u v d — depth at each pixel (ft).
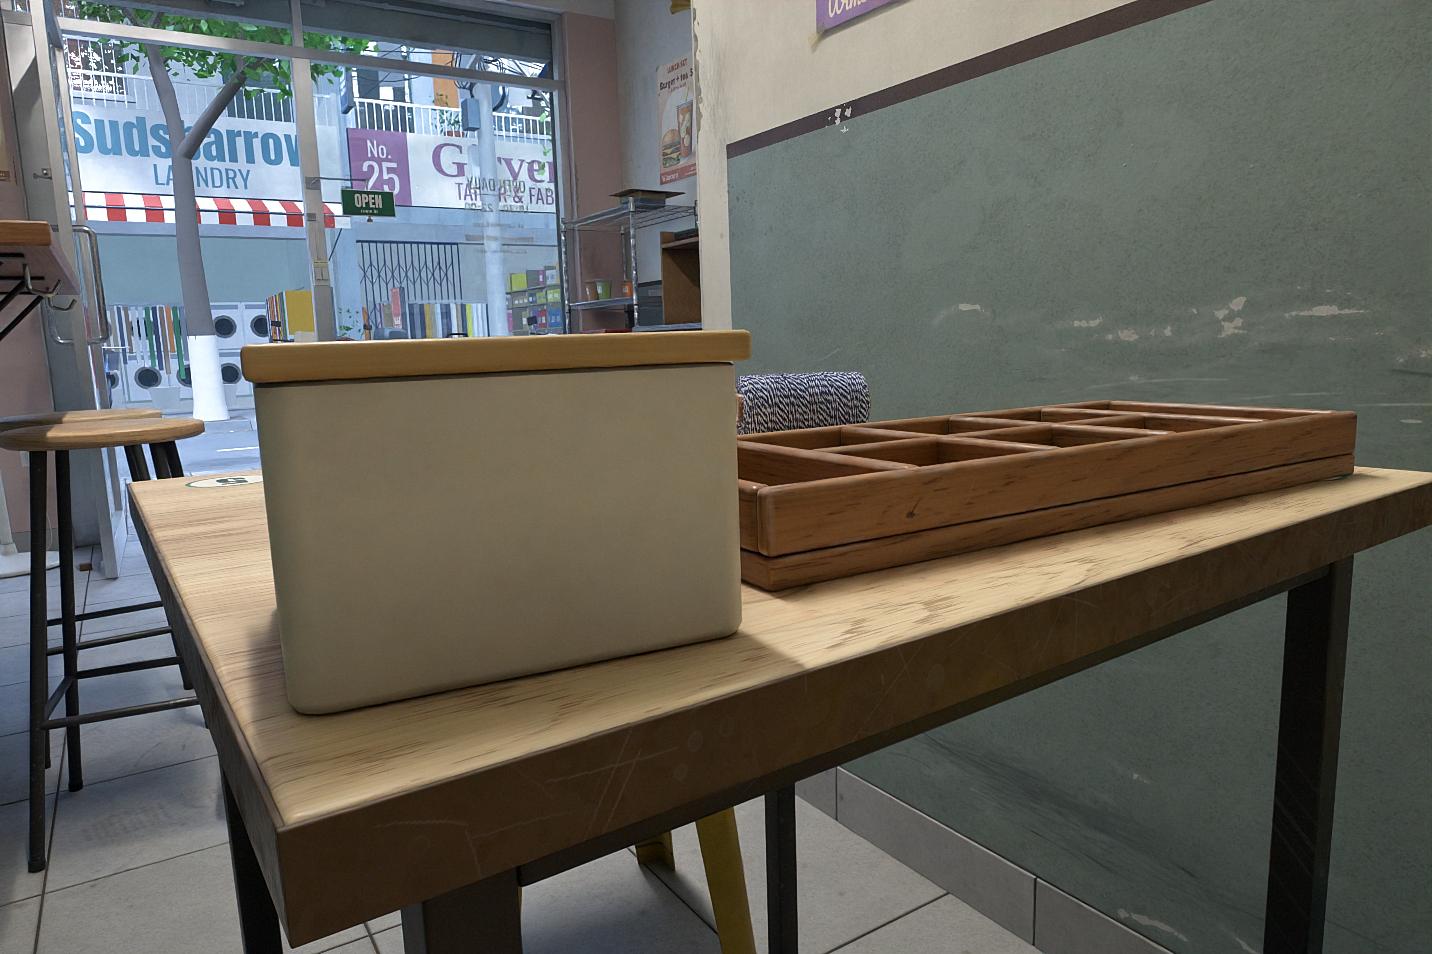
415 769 0.625
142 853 4.949
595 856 0.827
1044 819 3.863
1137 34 3.144
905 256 4.178
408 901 0.605
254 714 0.730
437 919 0.737
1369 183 2.616
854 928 4.133
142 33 13.049
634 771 0.697
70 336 12.990
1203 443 1.426
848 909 4.272
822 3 4.436
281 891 0.567
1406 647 2.667
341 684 0.716
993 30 3.638
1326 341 2.757
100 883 4.672
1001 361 3.789
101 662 8.129
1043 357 3.615
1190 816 3.301
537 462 0.766
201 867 4.795
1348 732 2.825
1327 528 1.367
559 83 16.482
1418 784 2.678
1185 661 3.253
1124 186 3.248
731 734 0.748
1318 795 1.741
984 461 1.186
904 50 4.043
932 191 4.000
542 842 0.658
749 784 0.923
